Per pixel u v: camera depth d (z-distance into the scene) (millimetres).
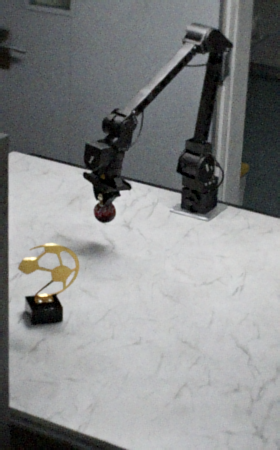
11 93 4766
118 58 4511
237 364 2979
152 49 4438
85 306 3217
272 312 3228
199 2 4294
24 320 3136
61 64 4624
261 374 2941
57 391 2836
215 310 3226
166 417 2756
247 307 3248
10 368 2920
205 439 2683
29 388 2843
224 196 4681
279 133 6898
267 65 7804
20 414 2763
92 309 3204
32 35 4634
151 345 3047
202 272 3425
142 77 4495
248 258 3518
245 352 3033
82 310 3197
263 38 5247
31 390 2836
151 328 3125
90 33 4524
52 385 2859
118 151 3408
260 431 2719
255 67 7851
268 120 7089
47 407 2773
